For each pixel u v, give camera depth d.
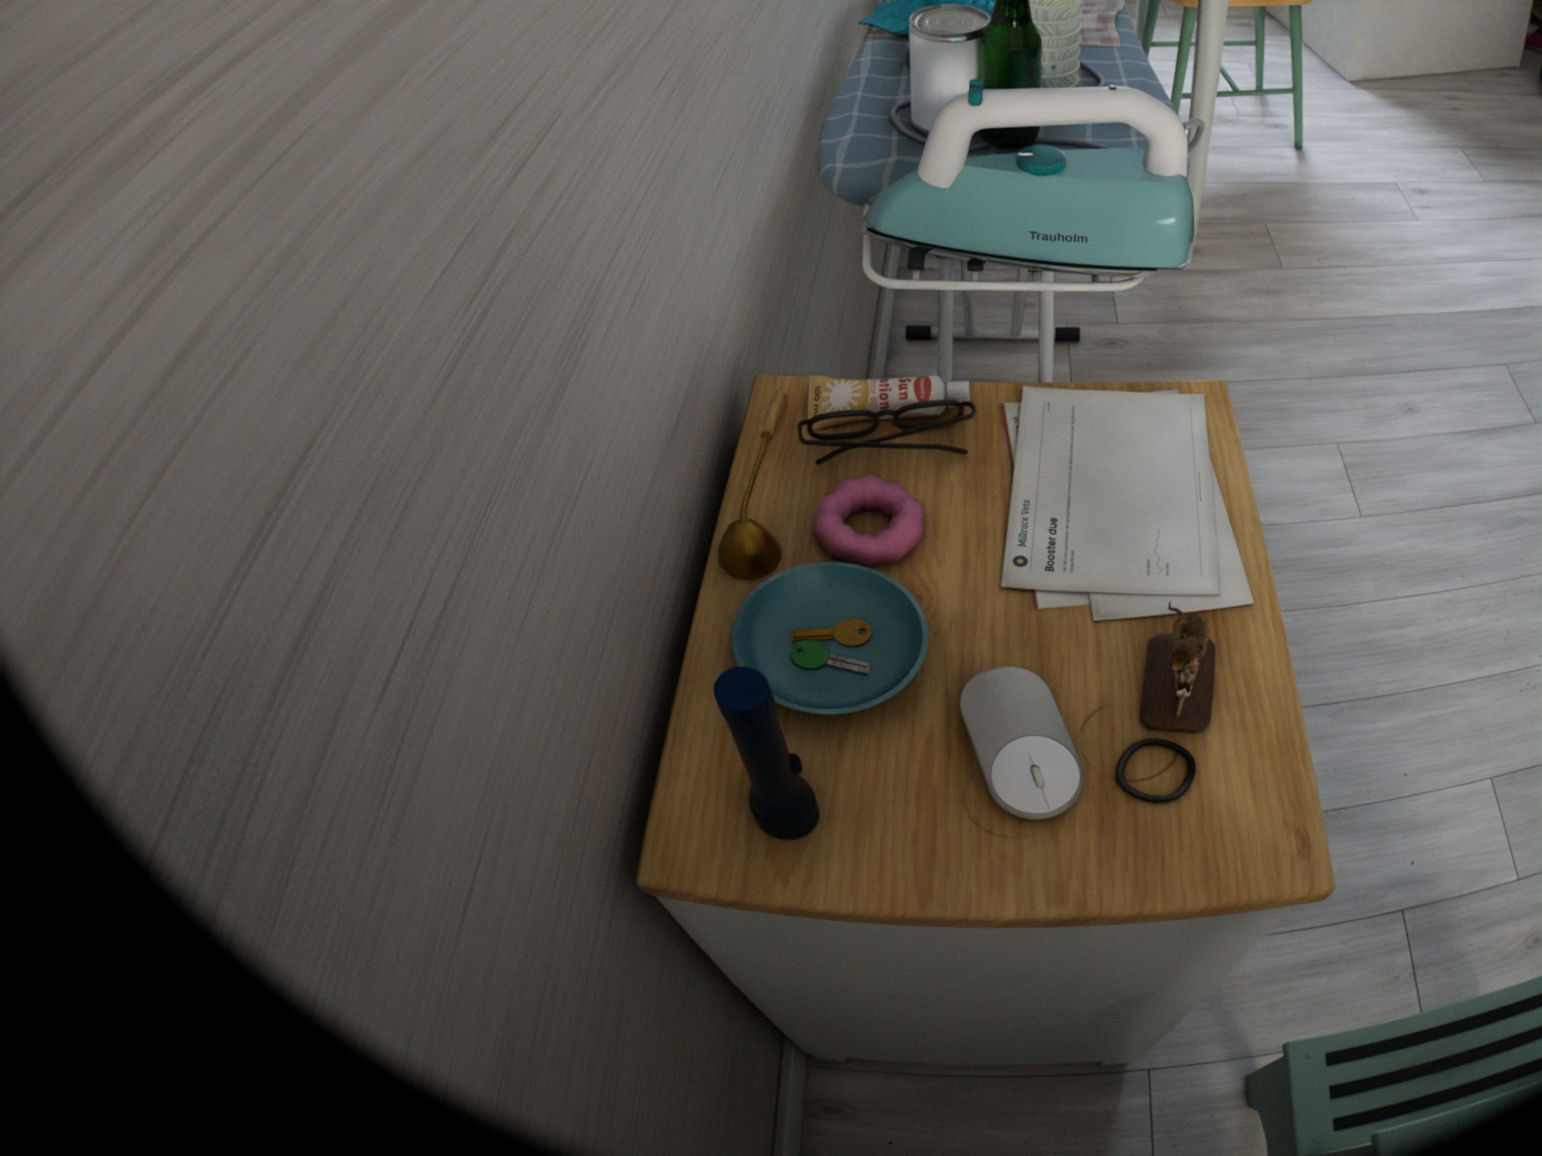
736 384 0.847
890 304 2.120
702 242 0.751
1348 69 3.200
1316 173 2.696
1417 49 3.220
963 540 0.688
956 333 2.080
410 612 0.301
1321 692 1.304
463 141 0.380
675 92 0.682
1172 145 0.847
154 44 0.194
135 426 0.177
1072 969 0.499
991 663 0.591
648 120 0.624
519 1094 0.246
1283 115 2.999
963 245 0.876
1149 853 0.460
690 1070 0.461
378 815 0.242
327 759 0.225
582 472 0.492
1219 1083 0.739
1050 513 0.708
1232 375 1.985
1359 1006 0.813
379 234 0.313
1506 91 3.171
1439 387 1.917
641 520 0.580
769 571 0.651
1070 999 0.552
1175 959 0.494
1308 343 2.066
